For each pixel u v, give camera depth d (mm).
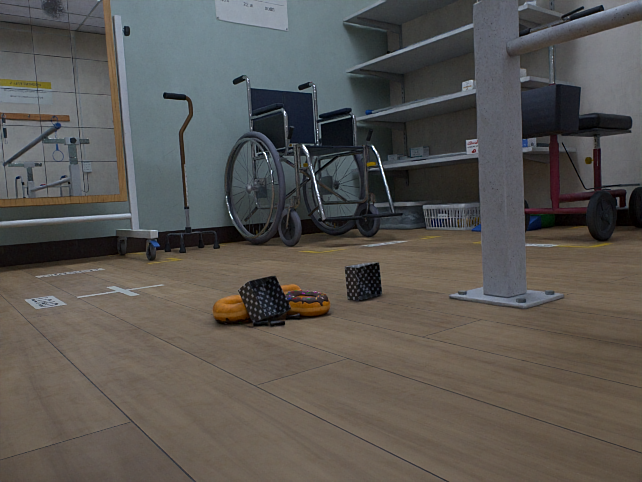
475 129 3368
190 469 467
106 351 877
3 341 991
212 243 3120
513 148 1062
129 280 1744
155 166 2914
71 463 491
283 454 484
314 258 2066
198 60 3045
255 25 3252
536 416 532
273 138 2768
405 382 650
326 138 3141
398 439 500
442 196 3632
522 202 1085
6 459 507
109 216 2448
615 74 2670
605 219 2066
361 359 752
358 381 663
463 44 3127
